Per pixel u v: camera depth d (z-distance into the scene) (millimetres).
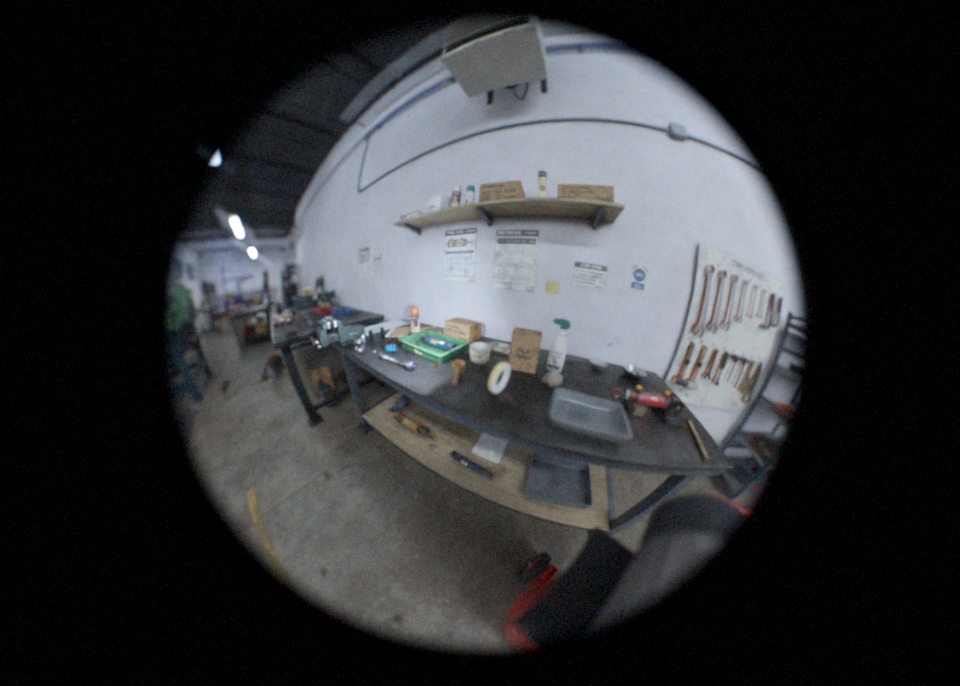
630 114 369
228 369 1052
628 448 331
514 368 783
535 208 806
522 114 667
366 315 1633
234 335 2102
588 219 788
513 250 1037
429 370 721
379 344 933
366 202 1540
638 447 325
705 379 594
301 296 1716
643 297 762
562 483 764
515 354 763
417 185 1193
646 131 381
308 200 2525
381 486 769
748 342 370
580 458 366
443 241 1237
